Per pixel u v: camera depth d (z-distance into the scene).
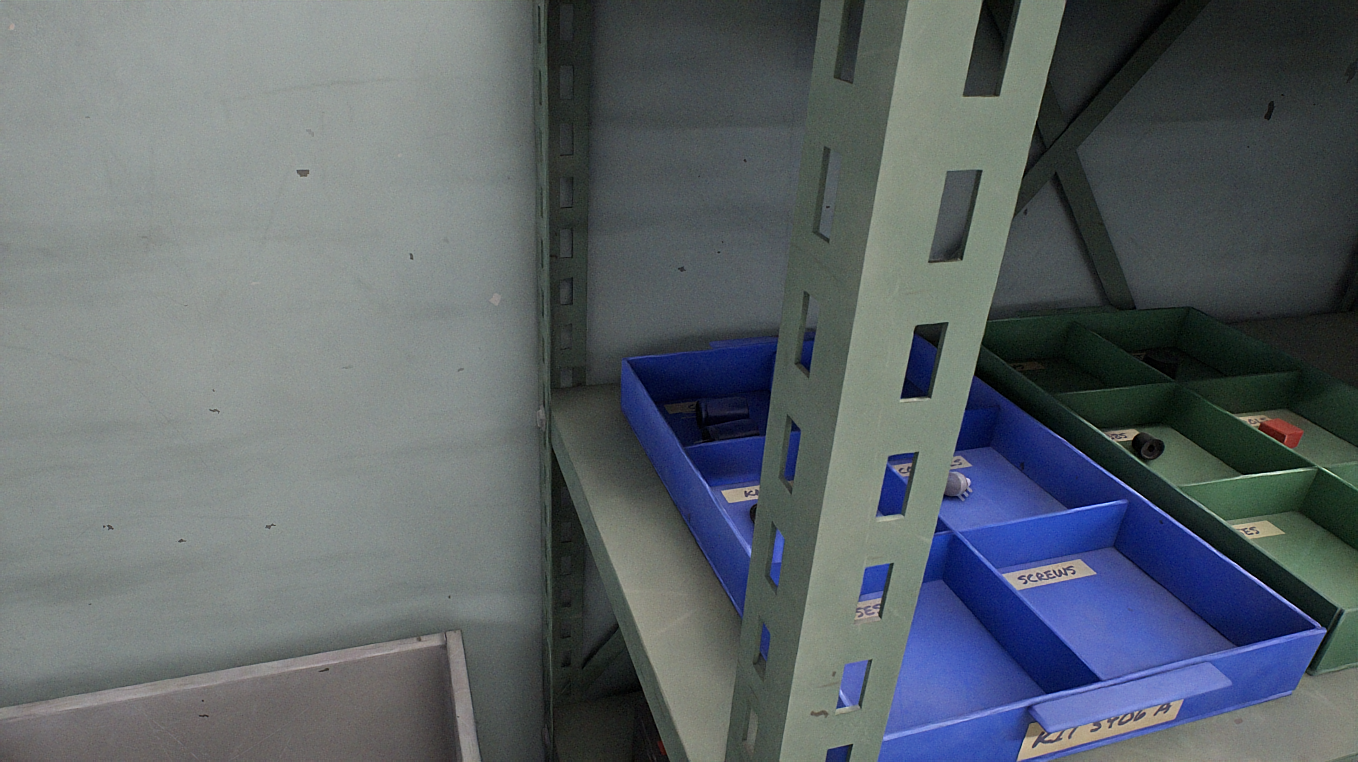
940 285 0.210
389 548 0.739
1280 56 0.763
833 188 0.699
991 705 0.419
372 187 0.599
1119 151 0.761
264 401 0.648
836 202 0.210
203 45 0.532
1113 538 0.530
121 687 0.692
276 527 0.699
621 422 0.652
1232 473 0.616
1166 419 0.675
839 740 0.284
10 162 0.532
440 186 0.611
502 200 0.628
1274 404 0.703
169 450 0.645
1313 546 0.544
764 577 0.277
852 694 0.421
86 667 0.710
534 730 0.891
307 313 0.626
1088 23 0.695
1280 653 0.413
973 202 0.203
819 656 0.262
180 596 0.704
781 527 0.261
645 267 0.685
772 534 0.270
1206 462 0.628
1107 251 0.798
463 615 0.795
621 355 0.716
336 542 0.722
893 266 0.204
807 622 0.253
